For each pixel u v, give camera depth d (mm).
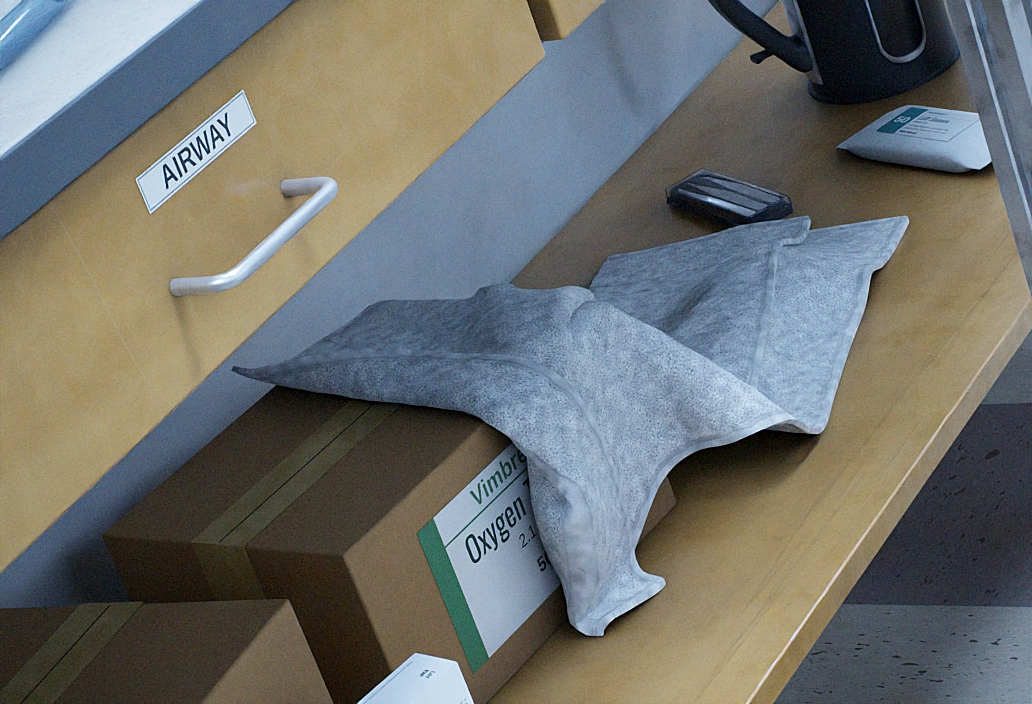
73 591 2116
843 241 2363
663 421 2041
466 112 1564
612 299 2398
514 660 1947
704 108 2730
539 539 1964
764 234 2417
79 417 1314
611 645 1941
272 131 1431
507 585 1939
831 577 1927
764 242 2403
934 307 2221
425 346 2043
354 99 1485
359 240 2403
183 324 1373
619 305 2386
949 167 2414
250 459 1986
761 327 2222
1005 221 2312
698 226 2496
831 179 2493
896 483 2007
